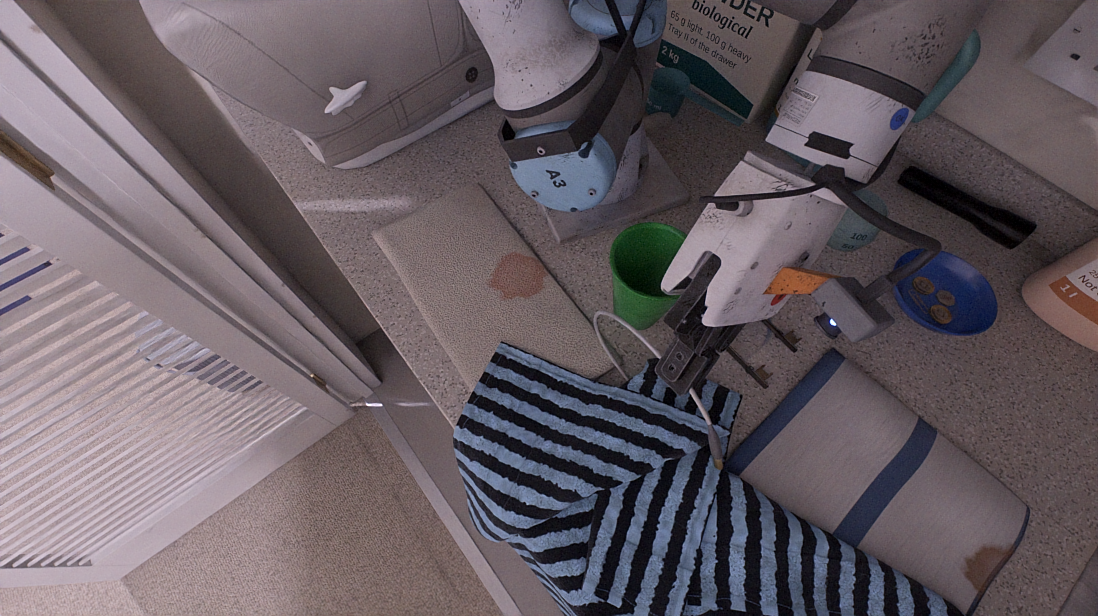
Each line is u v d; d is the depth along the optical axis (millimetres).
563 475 406
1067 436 448
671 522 394
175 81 679
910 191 591
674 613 367
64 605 1143
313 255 1097
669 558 384
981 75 519
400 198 585
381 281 530
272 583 1170
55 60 459
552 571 396
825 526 408
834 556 380
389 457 1312
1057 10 444
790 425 447
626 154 515
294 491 1270
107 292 644
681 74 630
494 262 529
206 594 1157
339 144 496
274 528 1228
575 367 470
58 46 458
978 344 494
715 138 633
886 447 433
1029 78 488
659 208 565
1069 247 530
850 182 262
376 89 472
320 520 1237
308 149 624
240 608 1144
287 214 970
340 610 1144
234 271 768
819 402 454
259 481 1282
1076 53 450
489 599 1155
